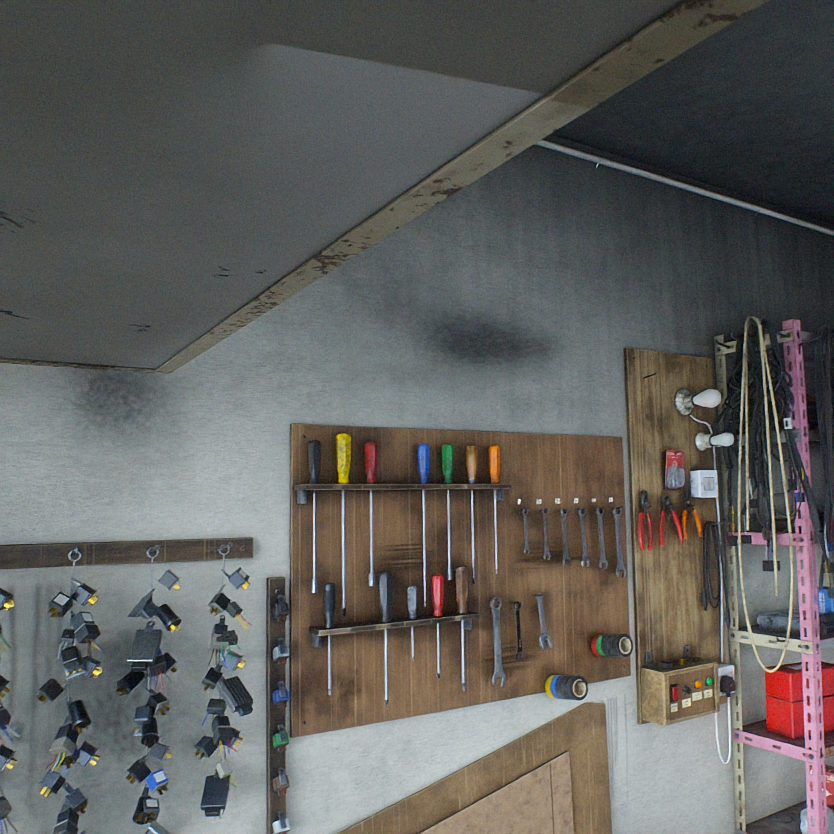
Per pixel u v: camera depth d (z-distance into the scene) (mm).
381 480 1835
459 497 1945
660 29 365
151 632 1469
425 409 1933
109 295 848
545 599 2054
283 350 1752
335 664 1726
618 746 2153
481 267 2071
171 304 893
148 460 1573
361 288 1873
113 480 1533
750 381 2366
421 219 1986
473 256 2061
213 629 1543
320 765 1695
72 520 1486
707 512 2423
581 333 2237
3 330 1010
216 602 1529
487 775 1905
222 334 1041
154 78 410
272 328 1743
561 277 2219
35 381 1476
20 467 1447
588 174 2322
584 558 2099
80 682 1462
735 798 2376
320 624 1717
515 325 2112
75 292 833
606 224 2339
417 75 413
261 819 1614
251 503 1677
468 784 1874
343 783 1718
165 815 1515
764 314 2713
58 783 1359
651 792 2202
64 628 1458
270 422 1718
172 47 381
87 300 867
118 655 1503
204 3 347
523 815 1932
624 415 2294
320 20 362
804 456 2253
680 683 2168
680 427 2396
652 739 2224
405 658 1819
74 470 1497
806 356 2759
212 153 503
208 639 1598
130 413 1563
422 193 566
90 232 647
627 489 2270
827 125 2192
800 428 2257
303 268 748
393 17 361
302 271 758
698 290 2535
